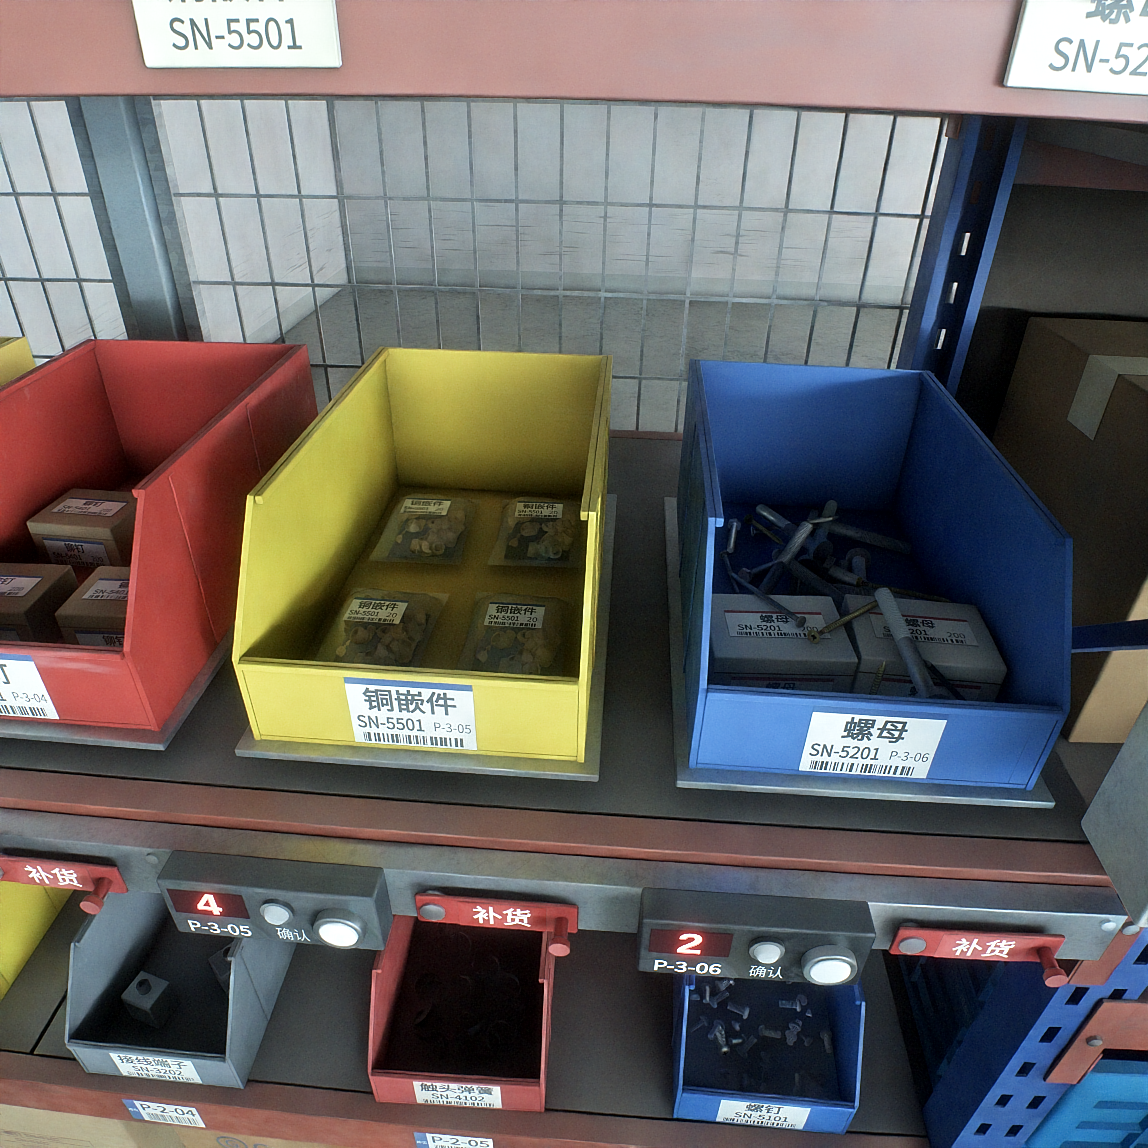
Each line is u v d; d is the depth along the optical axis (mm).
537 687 449
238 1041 690
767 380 691
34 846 465
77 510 642
